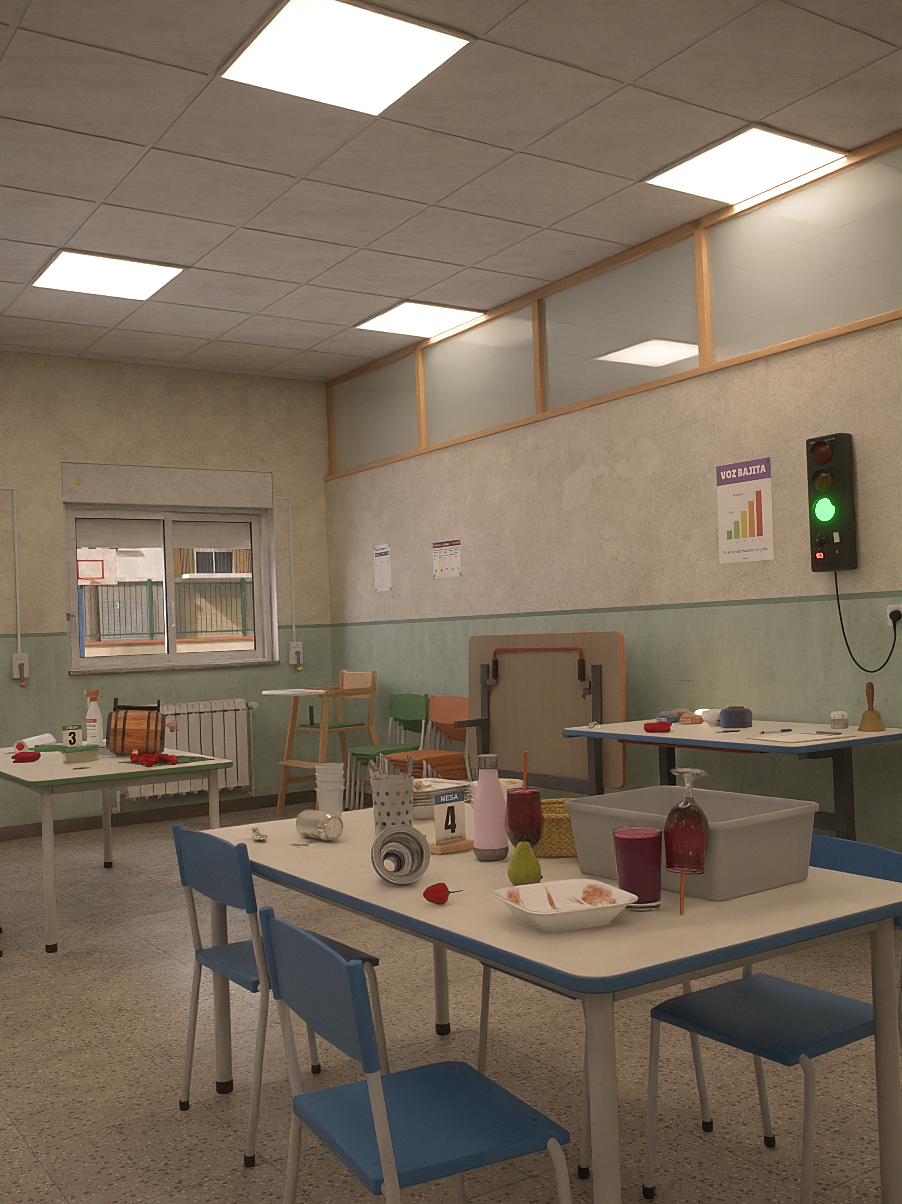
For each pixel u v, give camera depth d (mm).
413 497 7028
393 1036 3205
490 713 5912
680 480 5136
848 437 4352
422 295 6053
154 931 4477
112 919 4699
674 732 4345
